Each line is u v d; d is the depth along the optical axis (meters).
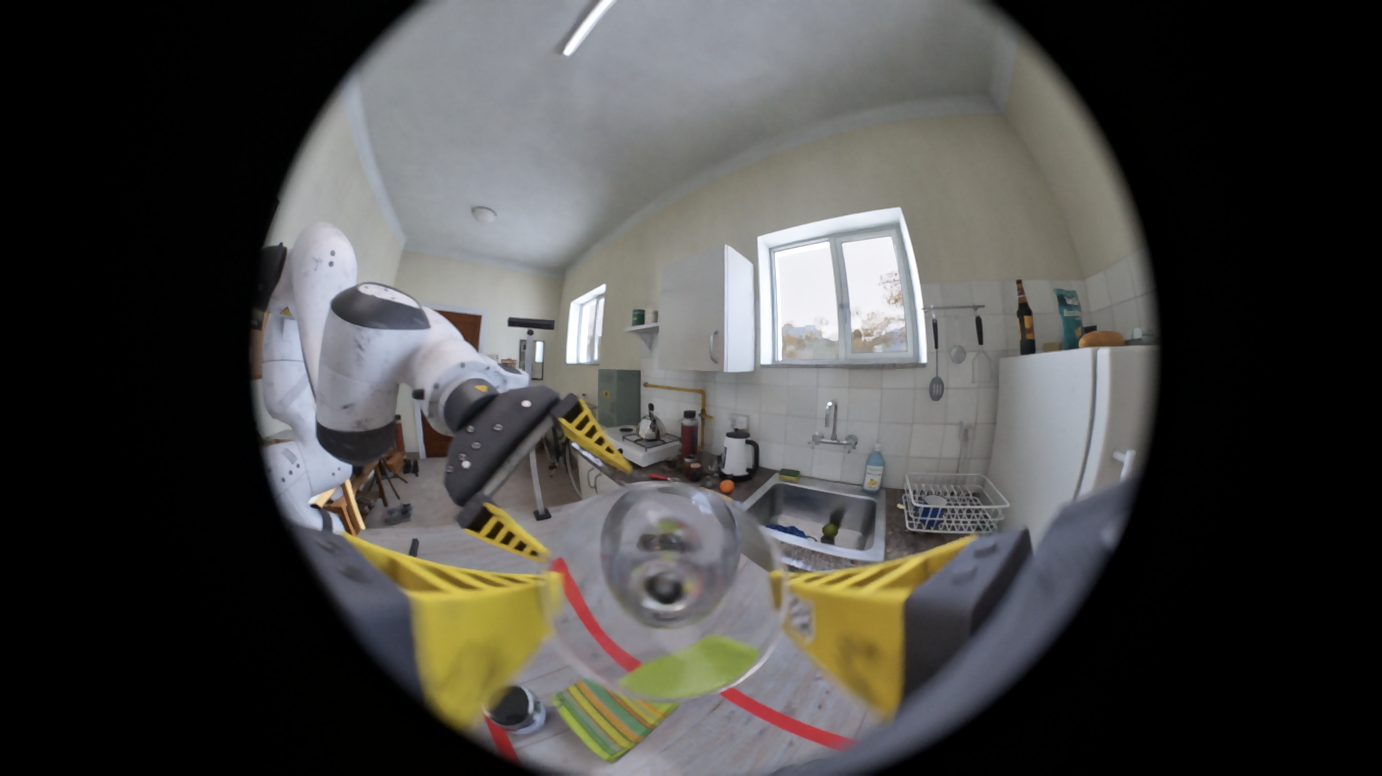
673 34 0.482
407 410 1.537
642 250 1.997
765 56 0.590
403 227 1.176
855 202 0.914
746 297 1.184
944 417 0.654
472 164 0.962
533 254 2.701
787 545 0.540
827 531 0.711
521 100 0.654
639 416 1.839
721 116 1.026
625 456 1.192
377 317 0.077
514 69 0.440
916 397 0.744
